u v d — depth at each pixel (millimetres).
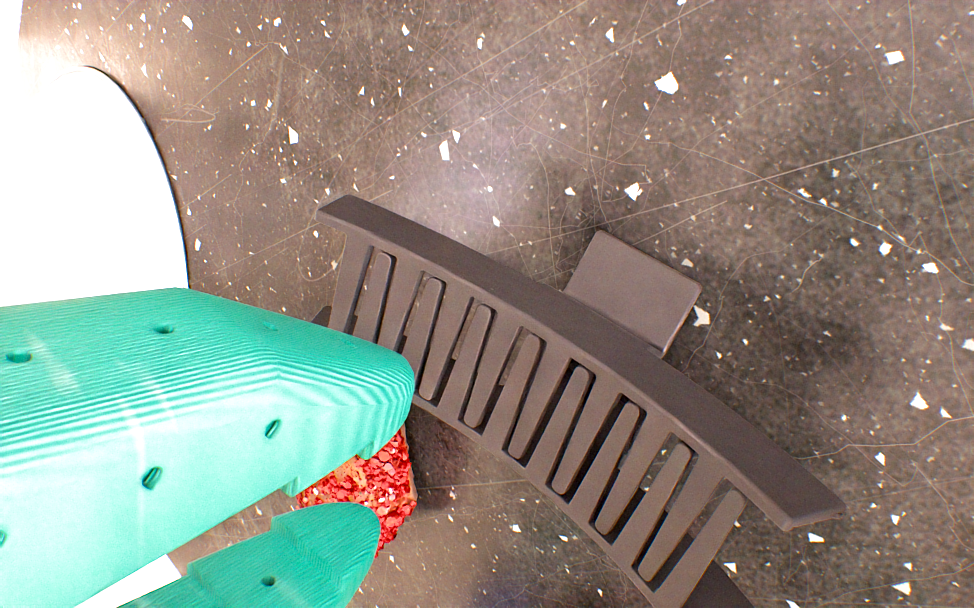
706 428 117
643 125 149
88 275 253
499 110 169
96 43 274
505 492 195
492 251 180
